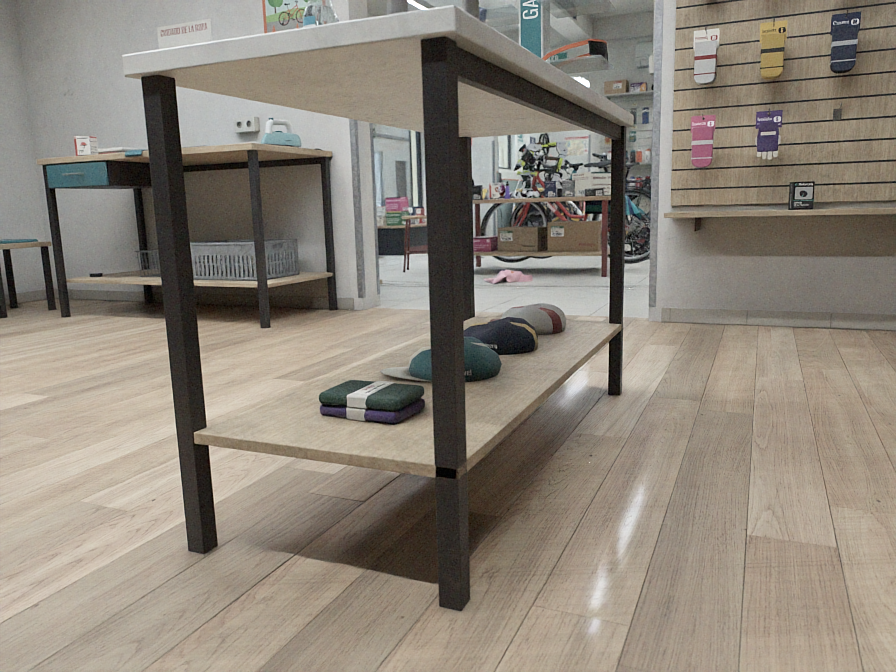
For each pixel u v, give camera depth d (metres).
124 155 3.689
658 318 3.419
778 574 1.101
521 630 0.975
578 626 0.981
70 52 4.647
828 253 3.079
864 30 2.869
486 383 1.444
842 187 2.996
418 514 1.353
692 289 3.333
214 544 1.239
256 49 0.984
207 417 2.032
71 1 4.567
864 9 2.857
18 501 1.469
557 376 1.485
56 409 2.162
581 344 1.812
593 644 0.940
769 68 2.915
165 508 1.413
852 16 2.779
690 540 1.220
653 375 2.373
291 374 2.535
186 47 1.031
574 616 1.005
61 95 4.746
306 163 4.008
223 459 1.683
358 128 3.940
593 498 1.406
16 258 4.864
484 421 1.191
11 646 0.972
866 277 3.037
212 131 4.295
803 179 3.049
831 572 1.103
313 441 1.113
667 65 3.208
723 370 2.414
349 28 0.921
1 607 1.070
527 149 5.900
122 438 1.862
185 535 1.292
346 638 0.969
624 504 1.372
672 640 0.945
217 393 2.298
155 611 1.048
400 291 4.936
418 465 1.009
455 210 0.936
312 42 0.947
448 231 0.928
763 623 0.976
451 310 0.946
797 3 2.946
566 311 3.820
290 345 3.079
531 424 1.884
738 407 1.984
